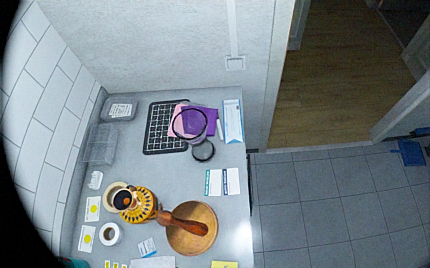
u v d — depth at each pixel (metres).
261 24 0.709
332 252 1.333
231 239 0.642
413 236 1.354
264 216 1.469
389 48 2.411
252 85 0.984
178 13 0.650
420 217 1.424
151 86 0.936
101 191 0.712
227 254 0.618
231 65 0.846
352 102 1.993
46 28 0.596
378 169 1.641
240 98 0.933
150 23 0.670
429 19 1.876
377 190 1.551
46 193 0.554
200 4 0.632
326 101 2.000
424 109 1.338
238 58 0.821
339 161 1.684
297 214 1.474
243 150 0.803
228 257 0.613
